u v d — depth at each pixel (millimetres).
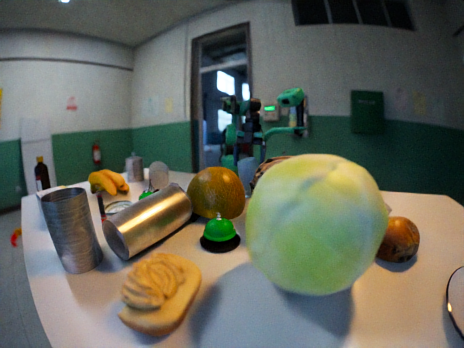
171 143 3378
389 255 206
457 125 1190
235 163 569
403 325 96
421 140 1548
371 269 208
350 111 1964
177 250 297
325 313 155
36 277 142
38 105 1902
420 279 148
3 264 567
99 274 204
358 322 128
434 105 1354
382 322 115
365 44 1661
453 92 1128
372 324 118
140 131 3790
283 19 2071
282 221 147
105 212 379
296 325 146
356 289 179
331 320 143
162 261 195
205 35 2656
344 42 1789
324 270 126
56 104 2240
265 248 157
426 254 191
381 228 129
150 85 3445
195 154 3176
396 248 200
